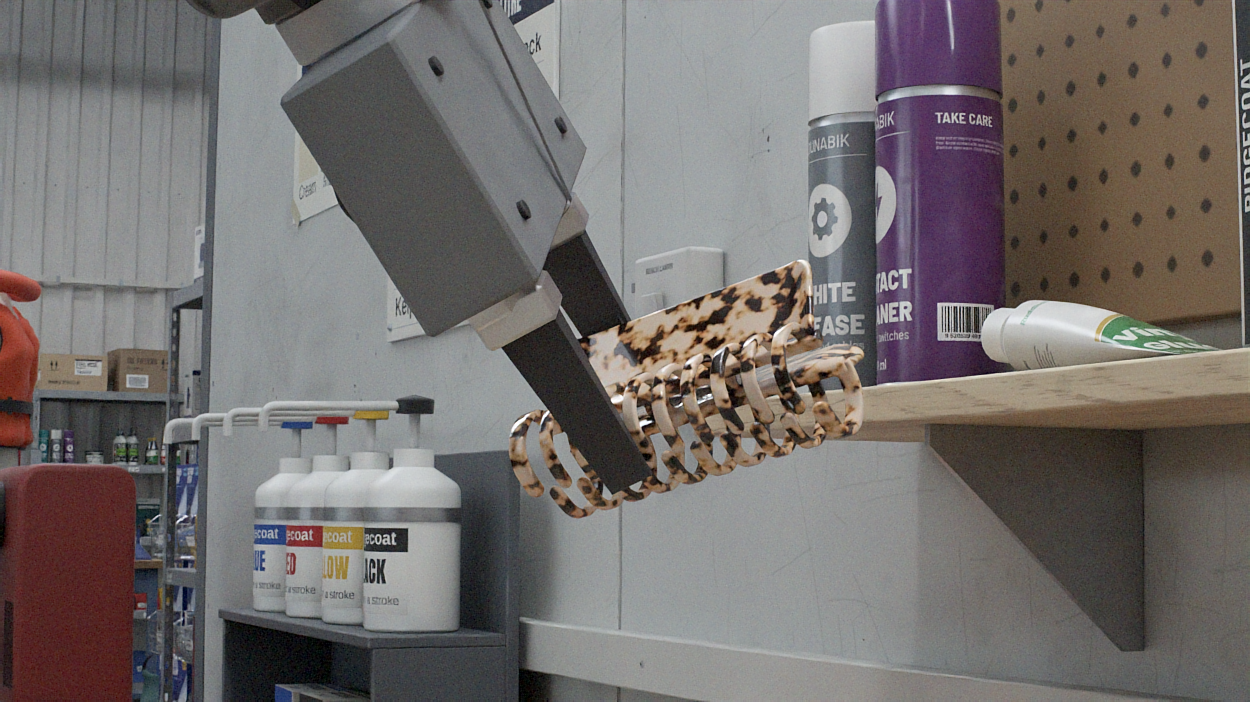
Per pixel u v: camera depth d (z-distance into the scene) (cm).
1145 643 98.3
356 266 215.4
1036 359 90.4
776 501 132.0
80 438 1239.7
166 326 1269.4
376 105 54.9
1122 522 98.2
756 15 137.4
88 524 228.5
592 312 67.5
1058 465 96.7
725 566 137.9
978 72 98.2
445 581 162.8
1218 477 94.2
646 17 153.1
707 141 143.1
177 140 1281.4
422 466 164.8
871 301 103.8
